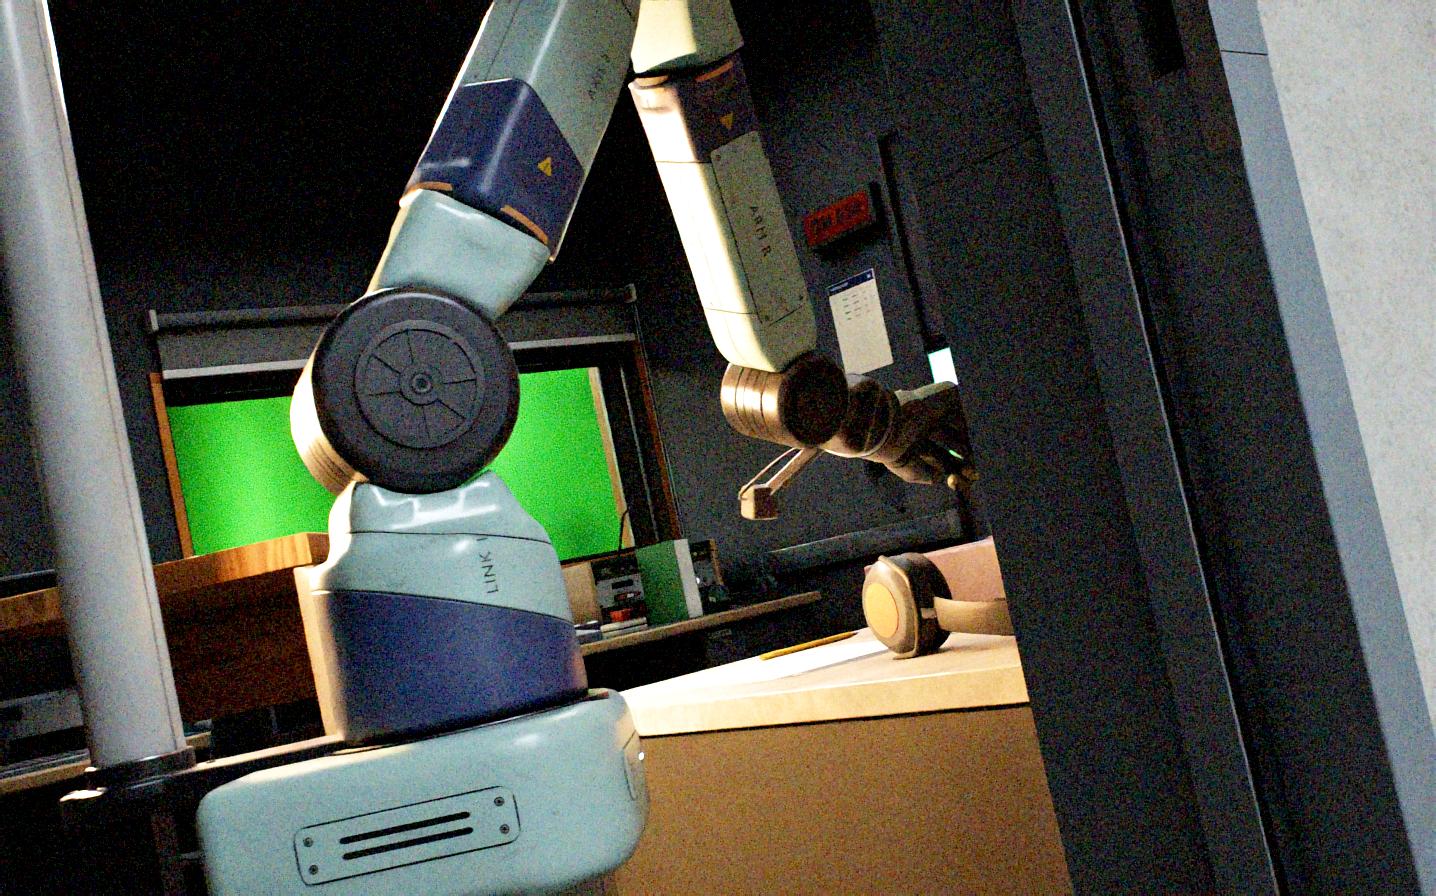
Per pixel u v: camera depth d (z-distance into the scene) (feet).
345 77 15.525
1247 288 1.914
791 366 3.659
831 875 3.704
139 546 2.915
